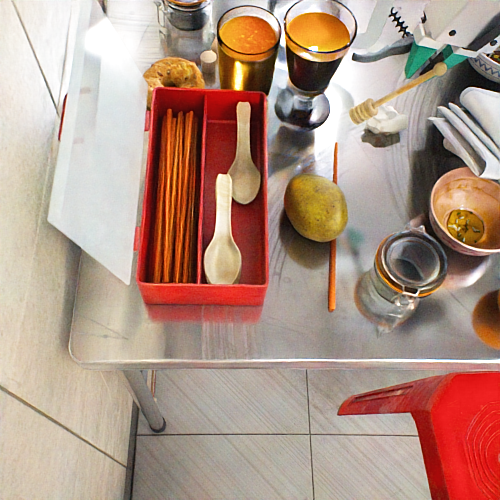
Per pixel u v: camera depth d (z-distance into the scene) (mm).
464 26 512
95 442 869
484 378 952
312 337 652
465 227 715
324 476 1297
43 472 613
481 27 516
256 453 1309
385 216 726
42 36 582
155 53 818
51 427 635
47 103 597
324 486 1289
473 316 675
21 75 522
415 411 971
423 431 945
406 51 846
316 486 1288
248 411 1347
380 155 765
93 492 869
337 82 815
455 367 669
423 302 678
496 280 696
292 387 1377
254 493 1274
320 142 769
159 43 826
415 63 566
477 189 718
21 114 521
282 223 713
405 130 785
